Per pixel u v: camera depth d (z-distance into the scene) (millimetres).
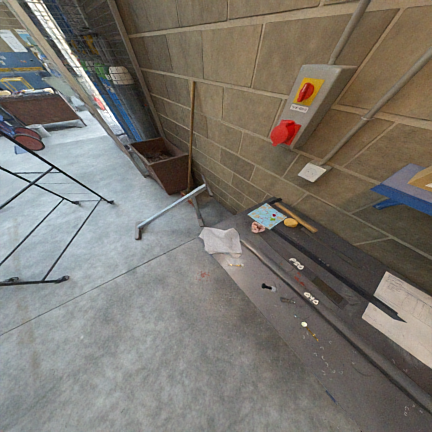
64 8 1754
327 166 546
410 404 365
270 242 662
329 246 656
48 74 5917
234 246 652
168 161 1446
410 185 323
